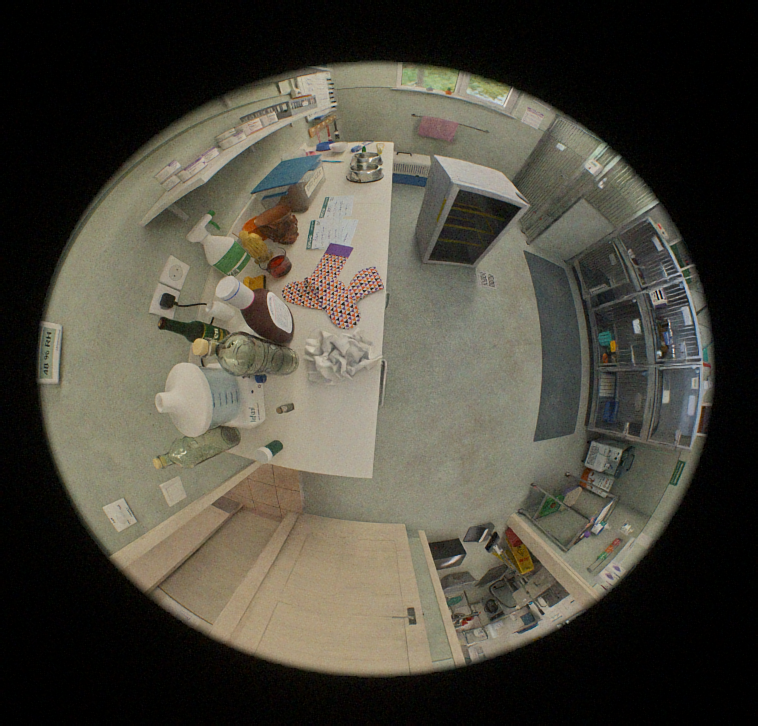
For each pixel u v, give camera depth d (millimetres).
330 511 1298
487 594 1112
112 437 115
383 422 1330
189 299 362
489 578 1201
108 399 124
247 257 431
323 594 443
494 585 1182
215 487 438
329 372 430
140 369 226
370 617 288
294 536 954
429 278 1370
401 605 385
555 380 1331
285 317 384
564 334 1347
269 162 367
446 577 1193
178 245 247
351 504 1302
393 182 1410
